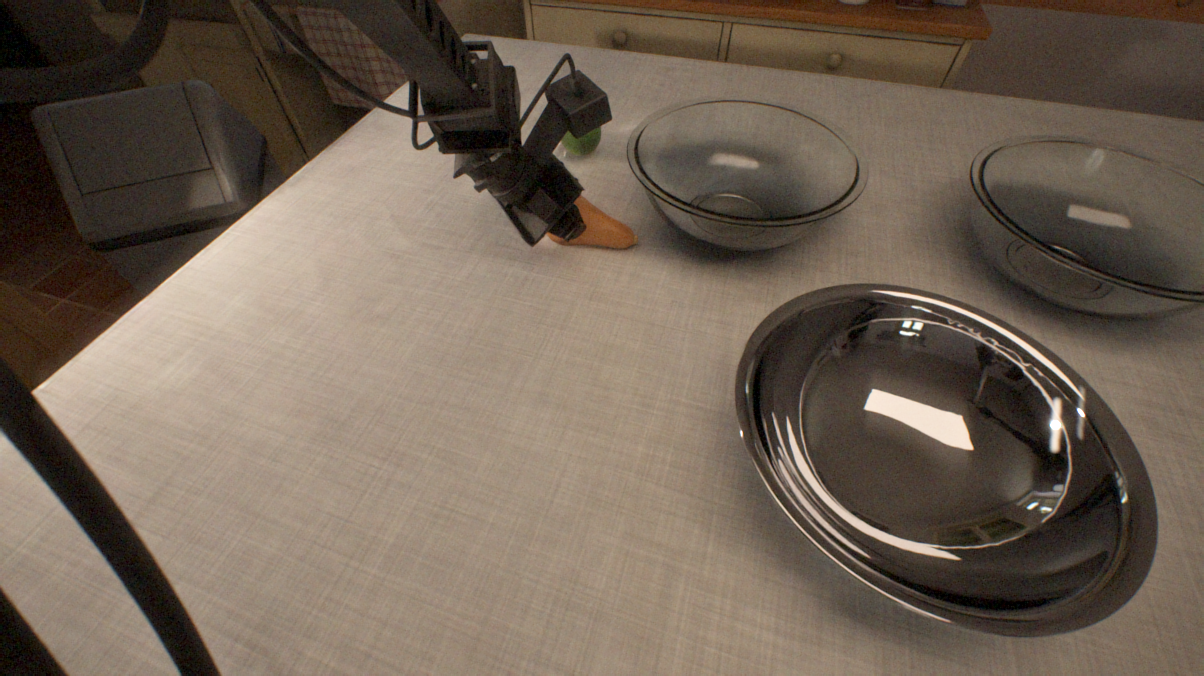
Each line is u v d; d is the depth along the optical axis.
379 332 0.578
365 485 0.461
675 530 0.430
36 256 2.024
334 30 1.542
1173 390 0.506
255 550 0.426
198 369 0.550
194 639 0.095
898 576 0.367
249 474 0.470
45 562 0.422
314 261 0.659
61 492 0.076
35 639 0.081
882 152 0.795
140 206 1.089
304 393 0.527
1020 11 1.485
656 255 0.652
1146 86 1.521
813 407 0.491
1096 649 0.367
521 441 0.486
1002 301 0.588
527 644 0.378
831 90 0.931
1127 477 0.361
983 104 0.888
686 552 0.418
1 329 1.169
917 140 0.816
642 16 1.385
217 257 0.668
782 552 0.416
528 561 0.416
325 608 0.396
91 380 0.543
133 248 1.130
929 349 0.485
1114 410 0.493
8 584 0.411
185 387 0.535
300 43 0.225
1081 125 0.837
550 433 0.491
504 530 0.433
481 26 1.687
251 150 1.258
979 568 0.378
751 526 0.430
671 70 0.998
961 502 0.433
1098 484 0.374
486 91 0.408
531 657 0.373
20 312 1.187
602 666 0.368
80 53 2.837
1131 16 1.415
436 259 0.656
